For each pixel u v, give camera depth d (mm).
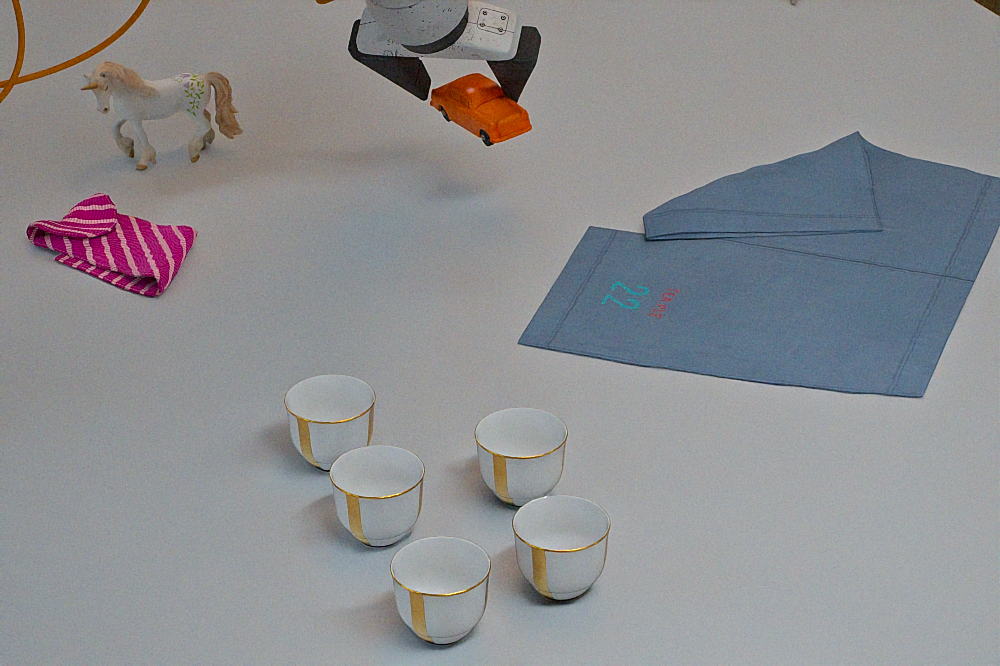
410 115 2274
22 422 1849
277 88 2325
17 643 1626
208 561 1700
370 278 2024
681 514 1740
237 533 1727
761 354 1913
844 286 1999
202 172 2184
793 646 1615
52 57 2389
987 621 1634
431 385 1886
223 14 2468
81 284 2021
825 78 2329
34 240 2070
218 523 1738
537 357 1918
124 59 2383
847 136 2175
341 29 2435
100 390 1885
